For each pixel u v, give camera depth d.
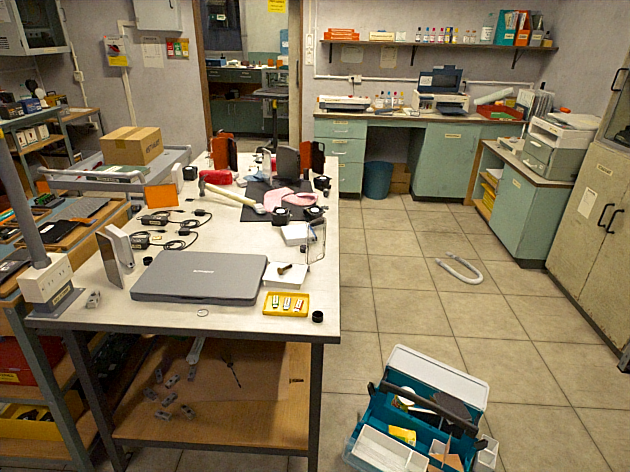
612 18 2.647
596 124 2.266
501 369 1.838
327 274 1.177
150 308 1.015
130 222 1.446
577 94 2.988
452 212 3.415
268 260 1.238
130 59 3.652
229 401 1.392
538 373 1.822
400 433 1.421
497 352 1.935
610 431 1.565
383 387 1.445
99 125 4.008
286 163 1.837
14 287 0.981
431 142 3.273
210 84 5.560
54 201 1.442
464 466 1.343
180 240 1.327
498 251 2.828
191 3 3.440
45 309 0.974
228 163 2.014
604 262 1.978
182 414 1.341
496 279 2.507
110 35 3.519
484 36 3.299
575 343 2.006
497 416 1.612
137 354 1.675
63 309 0.996
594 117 2.460
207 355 1.576
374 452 1.352
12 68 3.465
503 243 2.754
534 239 2.520
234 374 1.467
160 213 1.512
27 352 1.035
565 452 1.481
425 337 2.016
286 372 1.510
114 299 1.044
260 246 1.315
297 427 1.309
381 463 1.322
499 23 3.336
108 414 1.243
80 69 3.753
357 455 1.272
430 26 3.435
